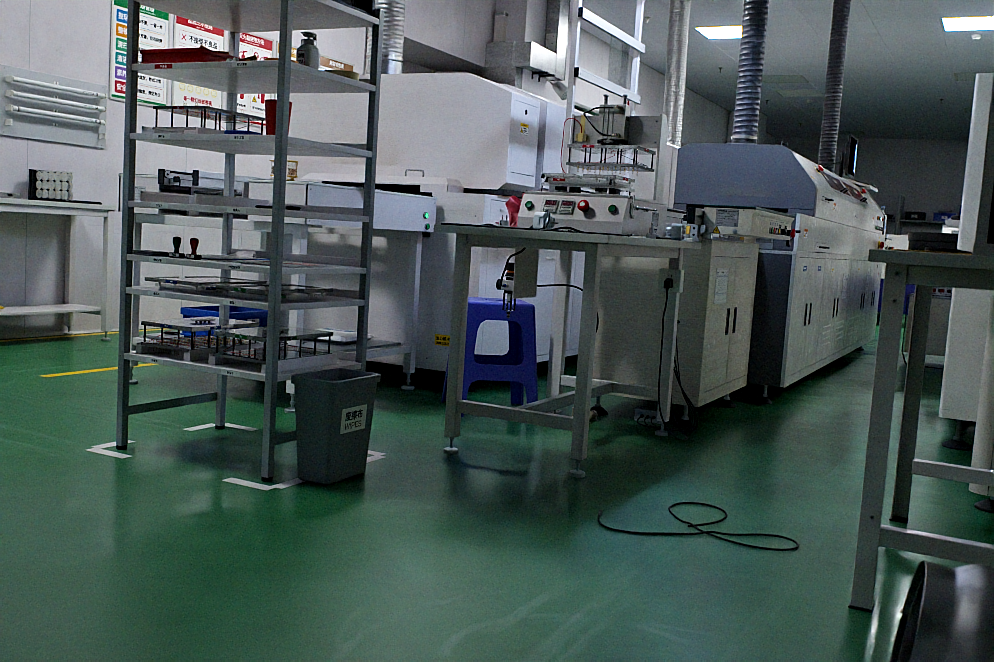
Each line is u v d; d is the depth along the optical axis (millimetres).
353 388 2780
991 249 1883
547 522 2534
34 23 5254
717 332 4043
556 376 3973
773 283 4656
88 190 5668
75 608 1798
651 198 6401
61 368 4436
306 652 1678
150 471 2779
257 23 3092
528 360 3937
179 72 2876
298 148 2859
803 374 5091
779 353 4662
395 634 1776
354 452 2836
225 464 2912
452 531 2406
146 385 4144
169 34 6071
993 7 9422
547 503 2715
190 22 6217
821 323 5434
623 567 2222
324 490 2700
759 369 4710
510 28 9637
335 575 2053
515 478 2971
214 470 2835
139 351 2987
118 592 1887
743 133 5110
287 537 2279
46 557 2049
